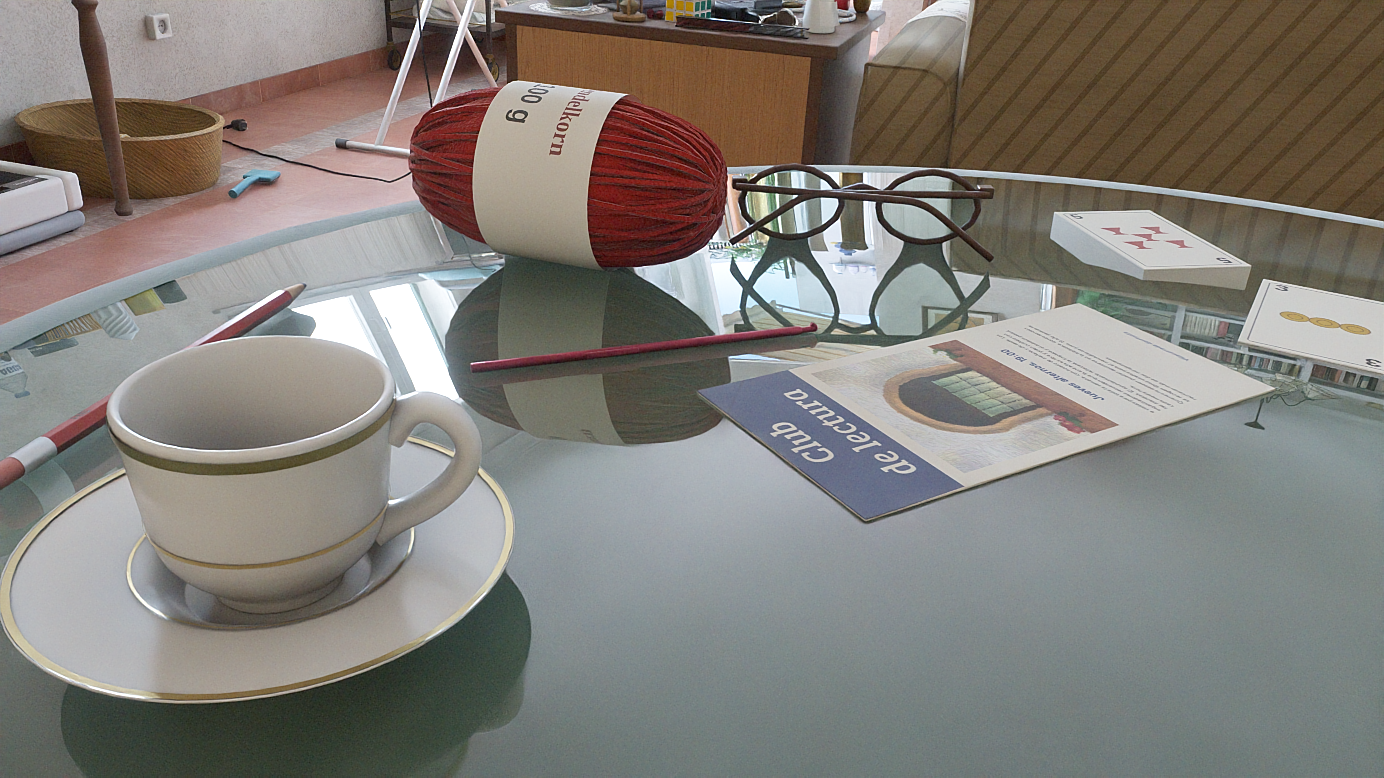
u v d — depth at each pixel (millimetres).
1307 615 334
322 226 584
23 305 2260
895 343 498
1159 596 339
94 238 2617
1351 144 1622
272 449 256
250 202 2912
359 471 275
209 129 2914
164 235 2660
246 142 3418
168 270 518
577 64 1947
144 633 268
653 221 507
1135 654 314
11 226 2469
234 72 3739
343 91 4098
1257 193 1683
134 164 2829
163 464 255
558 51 1949
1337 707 299
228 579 272
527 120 507
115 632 267
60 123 3076
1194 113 1669
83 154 2809
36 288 2340
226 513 261
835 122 2004
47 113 3043
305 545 273
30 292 2320
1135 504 385
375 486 285
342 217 598
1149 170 1717
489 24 4244
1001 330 498
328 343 308
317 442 261
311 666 259
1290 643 322
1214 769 276
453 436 293
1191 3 1618
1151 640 320
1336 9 1567
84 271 2435
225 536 265
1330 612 336
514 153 505
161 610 277
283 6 3910
